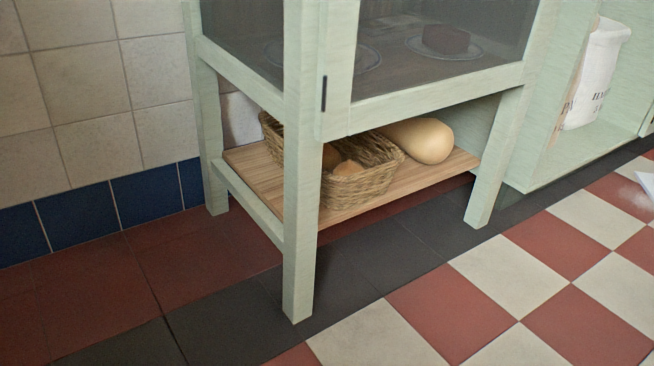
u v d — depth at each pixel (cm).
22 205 90.8
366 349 85.4
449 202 126.4
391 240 111.3
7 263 94.9
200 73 93.0
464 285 100.7
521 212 124.6
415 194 128.5
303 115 63.0
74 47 82.3
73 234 100.7
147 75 92.7
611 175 144.6
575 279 105.4
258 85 71.7
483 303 96.8
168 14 89.2
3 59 76.6
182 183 110.8
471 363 84.5
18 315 86.0
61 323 85.3
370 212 120.1
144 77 92.6
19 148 85.2
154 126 99.2
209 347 83.5
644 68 138.7
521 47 92.4
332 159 96.4
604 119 153.3
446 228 116.8
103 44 84.9
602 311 97.0
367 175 84.2
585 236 118.0
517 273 105.0
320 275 100.0
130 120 95.4
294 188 70.7
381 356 84.4
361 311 92.6
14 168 86.4
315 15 56.1
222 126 109.2
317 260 103.8
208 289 94.7
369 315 91.9
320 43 57.7
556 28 97.3
